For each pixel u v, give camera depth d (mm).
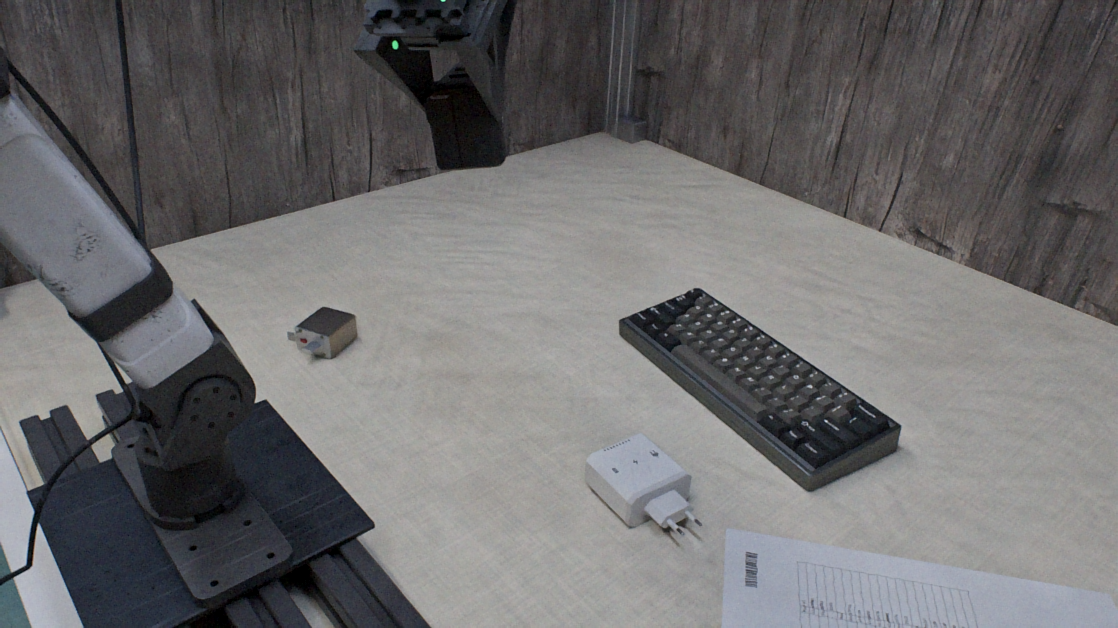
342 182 1251
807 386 828
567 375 893
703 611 637
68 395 838
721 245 1169
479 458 777
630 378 892
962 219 1120
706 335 909
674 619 630
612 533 702
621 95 1496
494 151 644
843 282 1088
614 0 1428
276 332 947
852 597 651
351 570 618
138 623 558
